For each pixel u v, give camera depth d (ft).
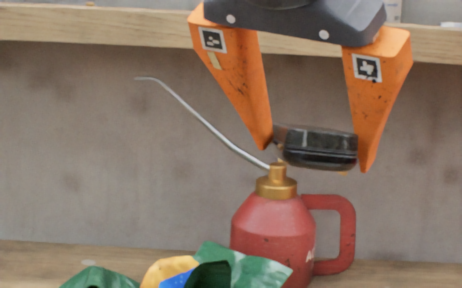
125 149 4.203
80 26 3.649
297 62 4.114
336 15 2.316
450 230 4.284
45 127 4.181
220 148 4.201
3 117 4.172
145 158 4.212
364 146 2.546
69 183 4.239
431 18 3.969
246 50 2.560
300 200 3.905
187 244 4.301
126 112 4.165
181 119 4.172
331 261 3.973
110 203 4.259
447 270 4.154
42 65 4.119
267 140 2.732
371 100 2.435
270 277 3.570
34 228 4.287
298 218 3.860
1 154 4.210
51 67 4.121
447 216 4.269
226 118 4.170
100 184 4.239
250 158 3.887
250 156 3.888
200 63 4.116
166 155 4.208
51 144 4.199
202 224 4.279
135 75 4.129
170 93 3.853
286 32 2.394
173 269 3.612
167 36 3.657
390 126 4.176
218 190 4.244
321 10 2.317
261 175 4.228
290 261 3.854
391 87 2.381
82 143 4.197
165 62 4.116
